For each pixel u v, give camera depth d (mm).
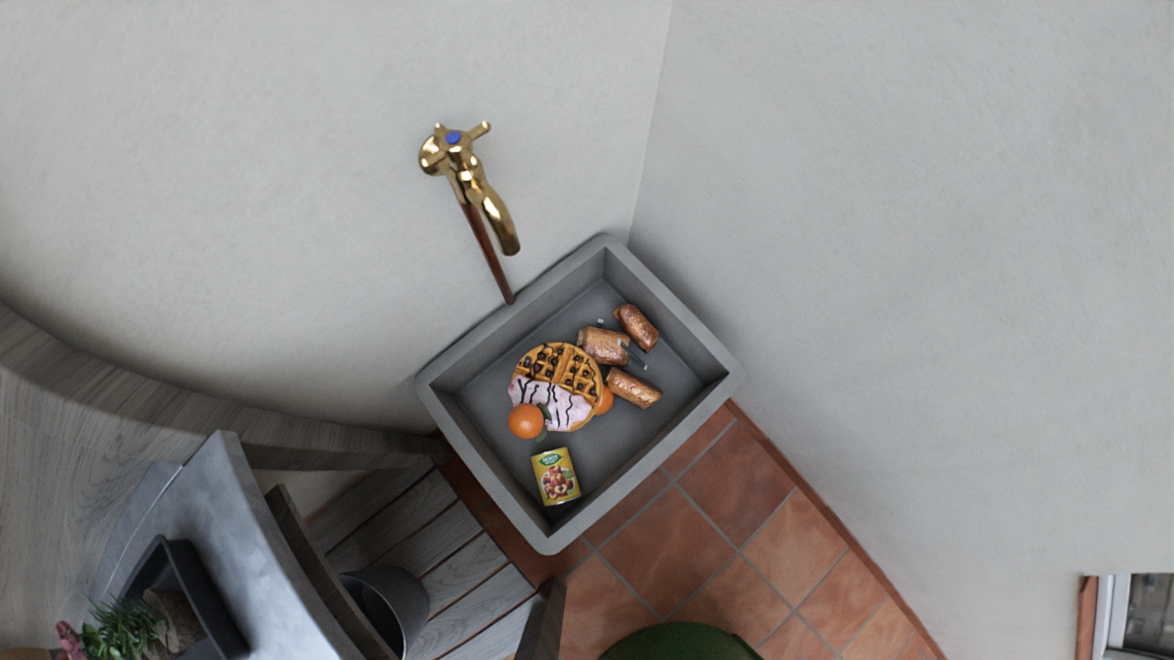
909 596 754
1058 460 216
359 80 239
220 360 318
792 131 389
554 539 579
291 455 417
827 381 635
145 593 146
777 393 821
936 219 295
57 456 106
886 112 274
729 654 674
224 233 239
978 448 369
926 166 272
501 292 660
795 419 820
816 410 722
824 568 928
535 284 733
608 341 785
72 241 106
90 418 131
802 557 947
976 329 309
